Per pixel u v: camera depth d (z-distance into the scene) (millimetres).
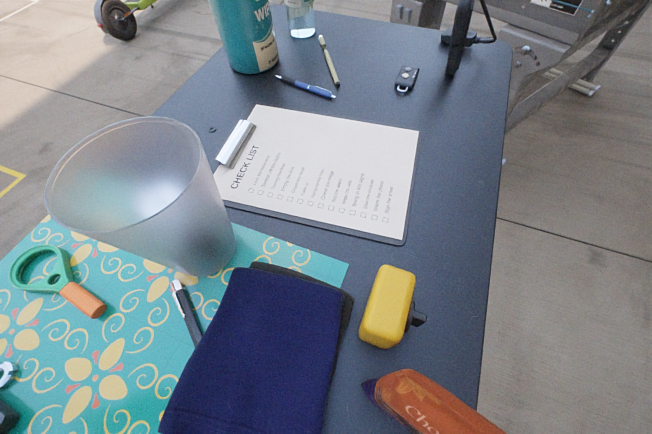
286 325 304
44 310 342
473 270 355
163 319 333
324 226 389
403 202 405
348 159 449
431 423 137
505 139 1468
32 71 1902
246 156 458
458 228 386
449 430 132
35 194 1363
